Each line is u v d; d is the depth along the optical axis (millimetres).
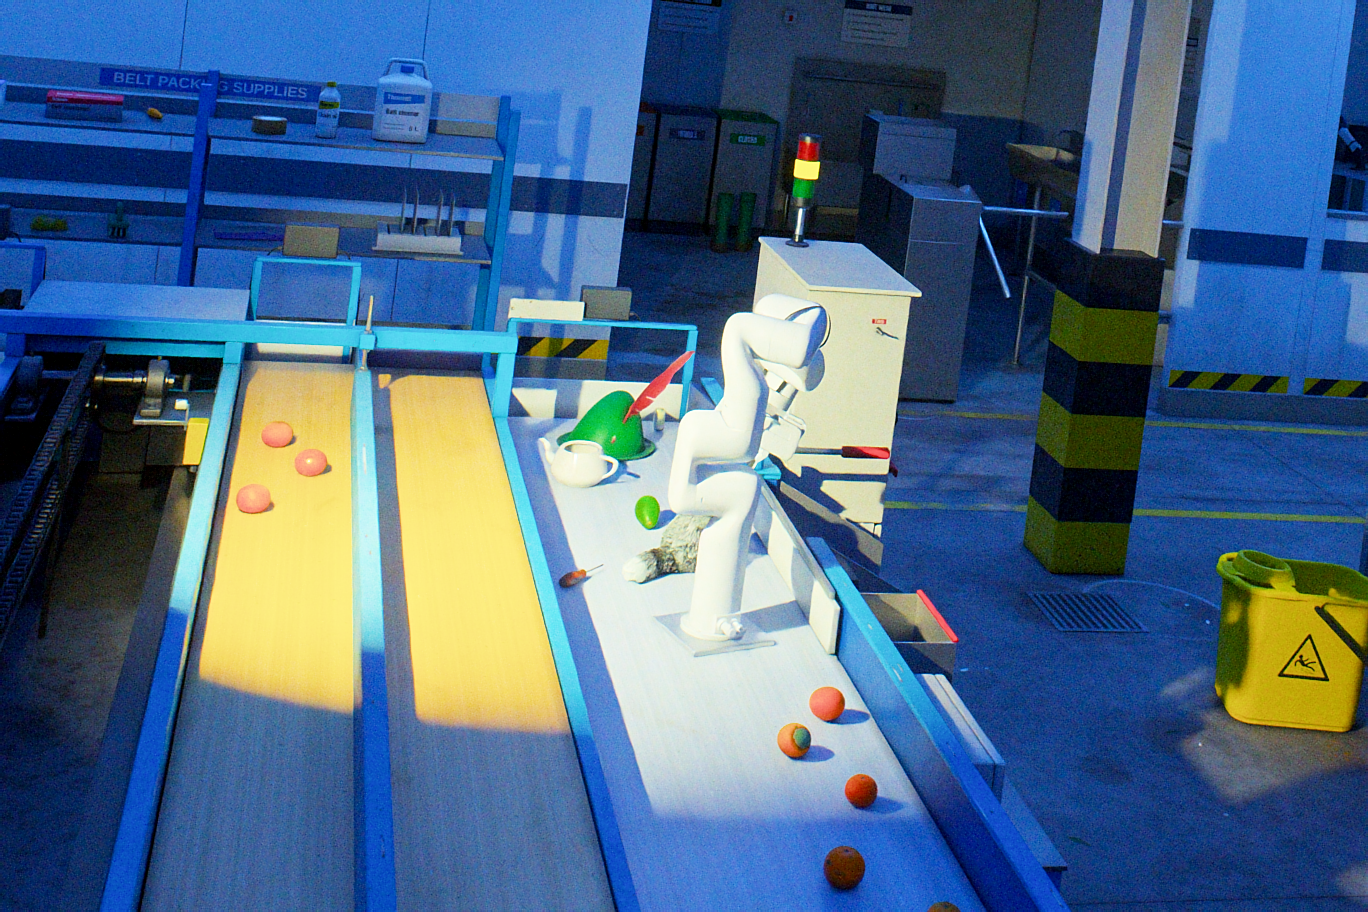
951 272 9081
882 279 4612
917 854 2902
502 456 4170
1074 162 12369
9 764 3134
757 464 4268
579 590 3754
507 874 2480
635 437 4642
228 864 2431
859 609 3541
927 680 3317
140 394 4283
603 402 4665
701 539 3600
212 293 4605
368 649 2860
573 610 3653
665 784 3017
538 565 3545
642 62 8529
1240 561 5970
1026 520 7245
